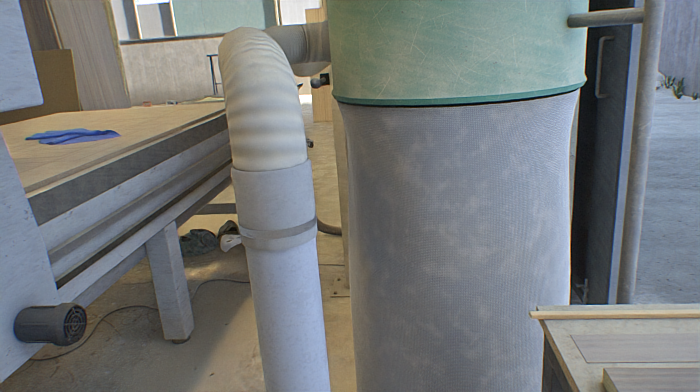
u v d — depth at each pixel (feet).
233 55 2.183
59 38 22.062
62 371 6.752
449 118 2.631
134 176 5.928
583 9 2.706
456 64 2.520
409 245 2.951
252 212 2.121
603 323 2.313
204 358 6.795
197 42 41.724
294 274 2.218
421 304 3.002
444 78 2.552
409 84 2.623
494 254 2.879
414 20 2.516
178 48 42.036
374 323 3.299
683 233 9.572
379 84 2.724
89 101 23.484
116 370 6.684
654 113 21.971
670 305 2.417
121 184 5.638
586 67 7.083
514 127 2.675
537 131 2.749
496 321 2.966
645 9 2.304
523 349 3.061
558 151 2.909
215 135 8.495
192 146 7.577
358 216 3.249
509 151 2.733
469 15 2.442
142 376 6.512
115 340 7.402
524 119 2.670
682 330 2.217
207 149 8.124
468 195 2.780
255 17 40.738
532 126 2.715
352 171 3.274
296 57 4.155
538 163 2.839
